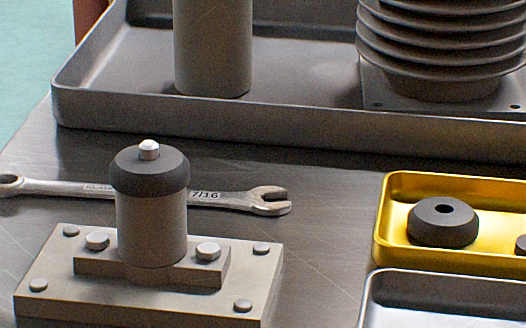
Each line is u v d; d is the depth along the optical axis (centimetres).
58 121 78.0
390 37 77.0
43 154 74.9
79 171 73.0
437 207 66.6
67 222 67.7
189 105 75.5
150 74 85.2
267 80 84.5
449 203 66.7
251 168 73.6
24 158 74.4
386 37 77.2
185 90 81.6
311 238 66.5
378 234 63.5
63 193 69.9
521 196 69.1
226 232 67.0
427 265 62.6
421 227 65.3
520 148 73.2
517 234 66.5
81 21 299.7
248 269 61.4
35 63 305.5
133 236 58.8
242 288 59.9
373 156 75.2
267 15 93.1
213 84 80.7
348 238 66.5
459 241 65.0
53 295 59.2
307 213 68.9
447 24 75.5
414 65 78.3
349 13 92.0
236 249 63.1
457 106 78.9
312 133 75.0
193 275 59.7
